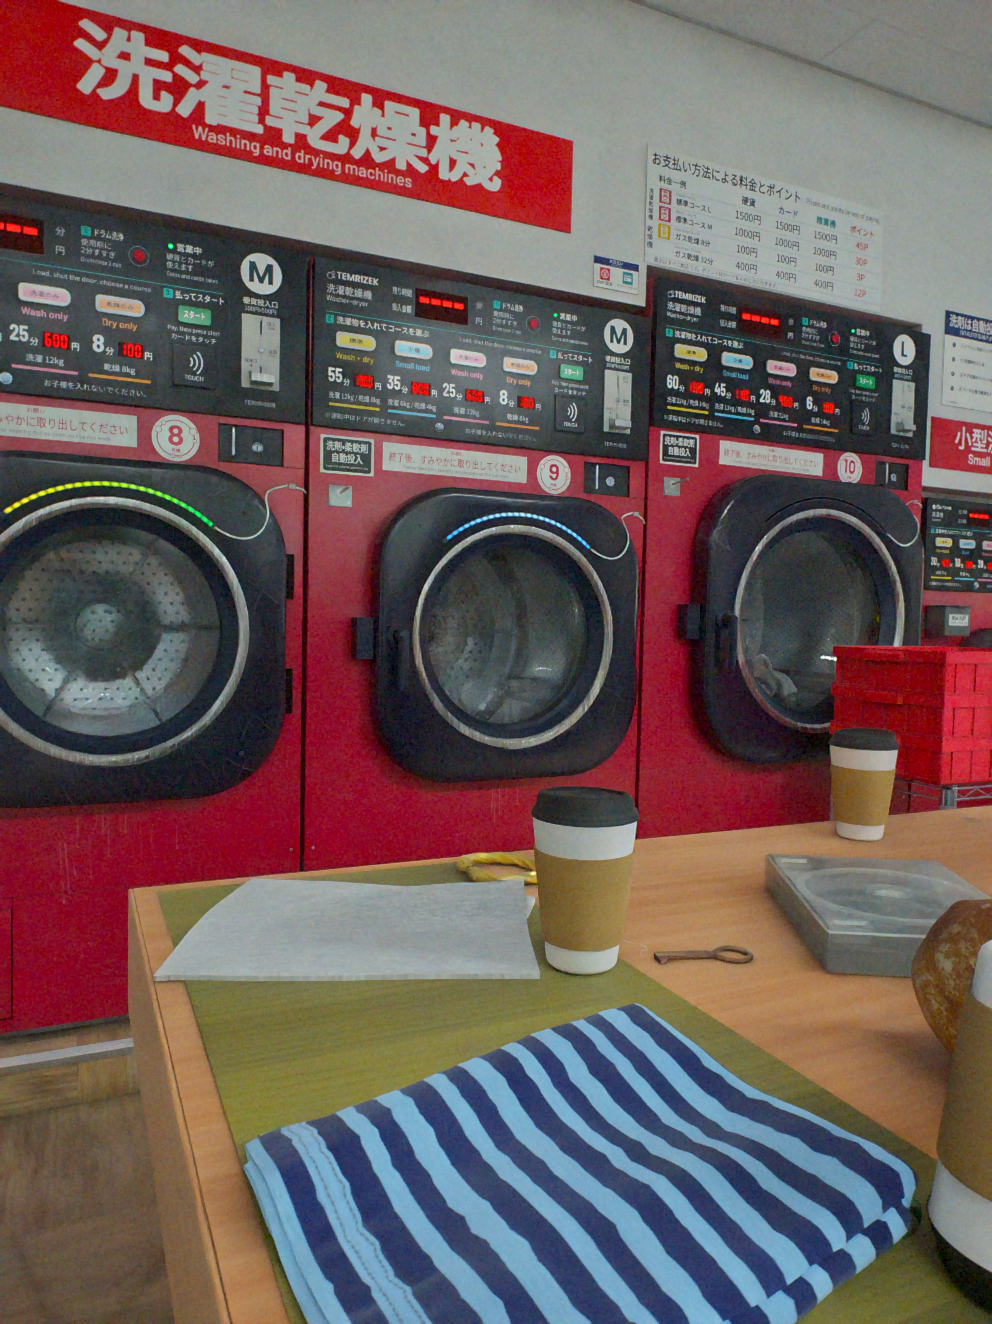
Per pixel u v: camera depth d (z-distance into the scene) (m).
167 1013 0.498
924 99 2.854
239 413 2.016
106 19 1.898
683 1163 0.329
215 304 1.983
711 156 2.549
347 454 2.133
